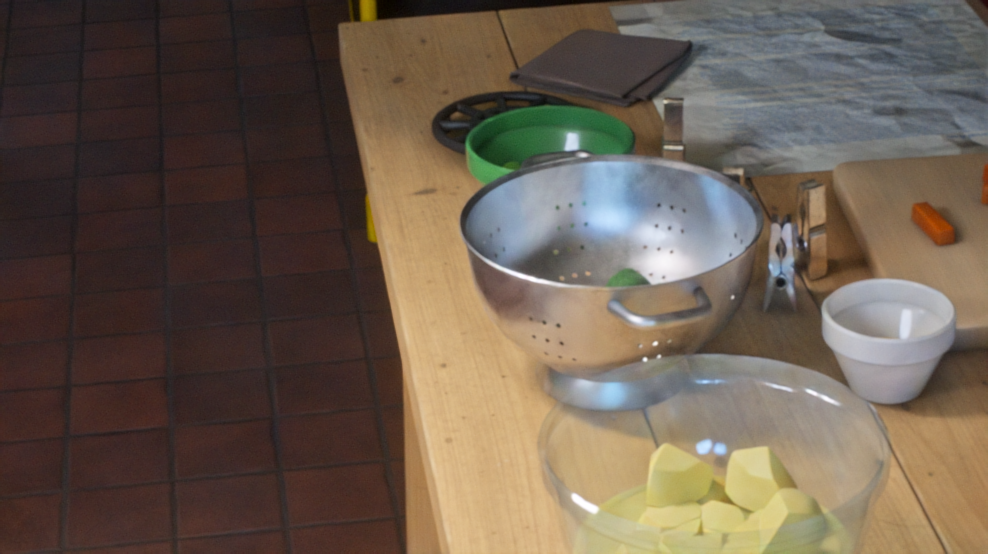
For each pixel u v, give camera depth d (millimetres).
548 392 2041
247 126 4996
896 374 1982
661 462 1787
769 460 1783
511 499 1904
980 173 2336
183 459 3868
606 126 2311
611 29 2750
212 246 4523
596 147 2316
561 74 2609
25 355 4181
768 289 2147
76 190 4754
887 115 2518
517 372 2078
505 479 1930
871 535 1844
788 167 2415
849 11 2774
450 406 2032
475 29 2762
